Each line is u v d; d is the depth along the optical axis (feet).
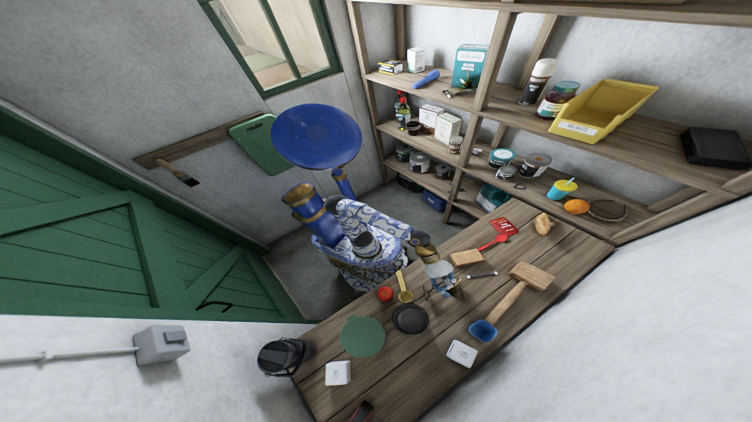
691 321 1.105
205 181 4.345
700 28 2.036
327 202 2.759
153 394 1.378
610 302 1.830
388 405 2.311
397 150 6.092
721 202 2.026
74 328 1.323
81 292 1.785
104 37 2.511
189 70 3.080
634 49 2.393
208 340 2.062
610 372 1.154
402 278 3.057
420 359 2.517
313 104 2.524
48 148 2.681
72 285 1.773
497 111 3.076
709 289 1.221
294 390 2.474
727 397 0.728
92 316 1.467
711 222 1.924
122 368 1.356
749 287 1.059
